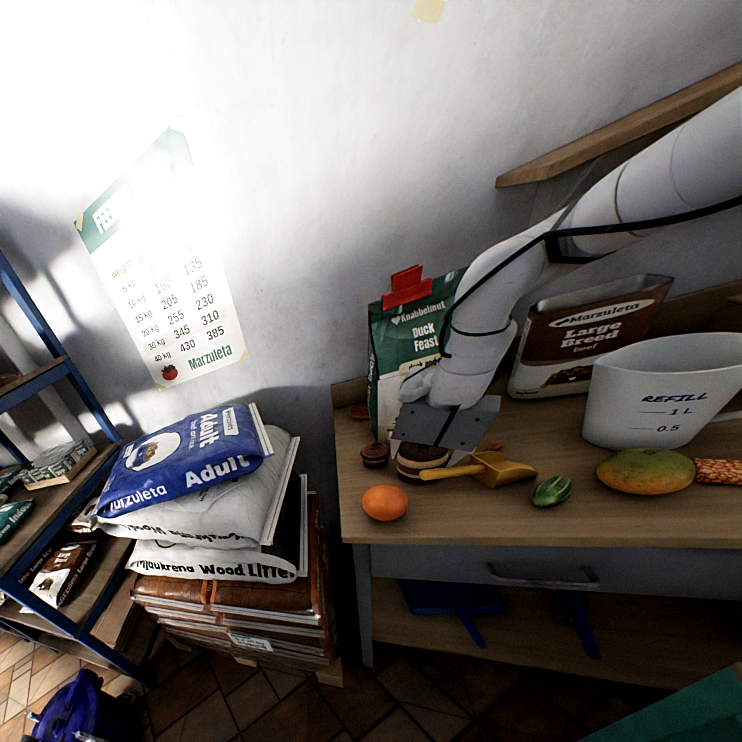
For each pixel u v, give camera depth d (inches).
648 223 8.91
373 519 22.80
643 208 8.91
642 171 8.72
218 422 32.05
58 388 53.43
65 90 26.52
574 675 33.29
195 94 24.17
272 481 29.85
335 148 23.70
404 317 24.48
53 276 39.02
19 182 32.76
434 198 23.79
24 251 37.98
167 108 25.22
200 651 54.12
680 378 15.34
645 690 30.52
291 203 26.74
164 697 50.50
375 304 24.79
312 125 23.28
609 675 26.77
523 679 34.68
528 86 19.26
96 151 28.74
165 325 38.52
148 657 52.05
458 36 18.88
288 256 29.44
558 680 33.50
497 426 24.67
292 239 28.44
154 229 31.55
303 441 43.93
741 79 13.71
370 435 30.82
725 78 14.80
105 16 22.95
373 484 25.51
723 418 16.62
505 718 33.00
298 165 24.99
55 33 24.39
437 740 33.87
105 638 52.53
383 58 20.28
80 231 34.10
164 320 38.10
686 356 17.29
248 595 35.21
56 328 44.57
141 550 39.66
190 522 28.55
